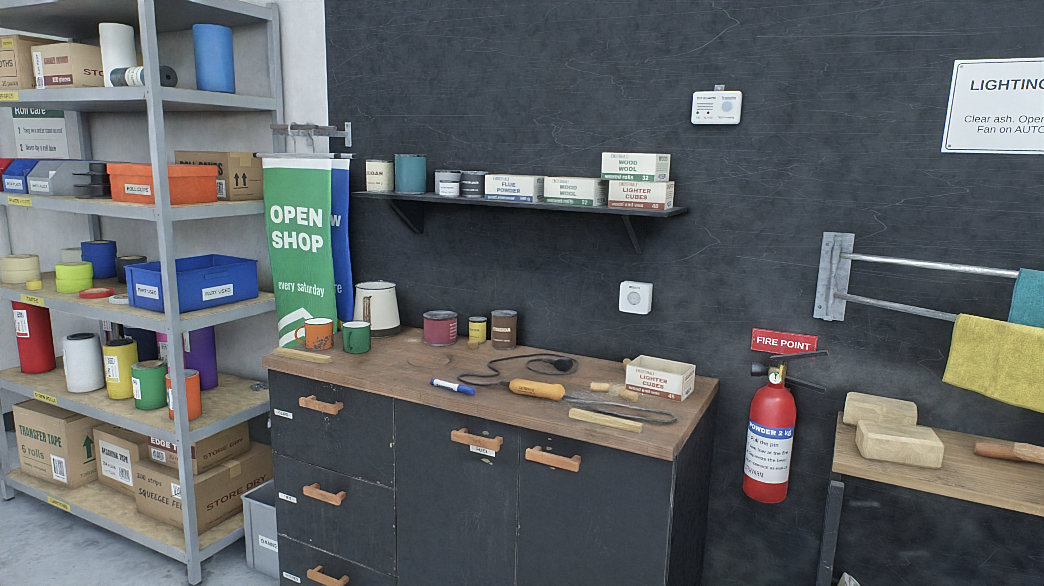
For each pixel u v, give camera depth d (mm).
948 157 1513
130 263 2638
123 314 2192
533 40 1916
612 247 1916
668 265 1850
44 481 2721
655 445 1398
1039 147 1432
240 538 2569
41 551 2455
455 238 2154
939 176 1527
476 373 1809
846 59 1570
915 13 1494
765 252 1728
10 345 3427
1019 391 1325
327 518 1924
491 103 2012
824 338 1699
